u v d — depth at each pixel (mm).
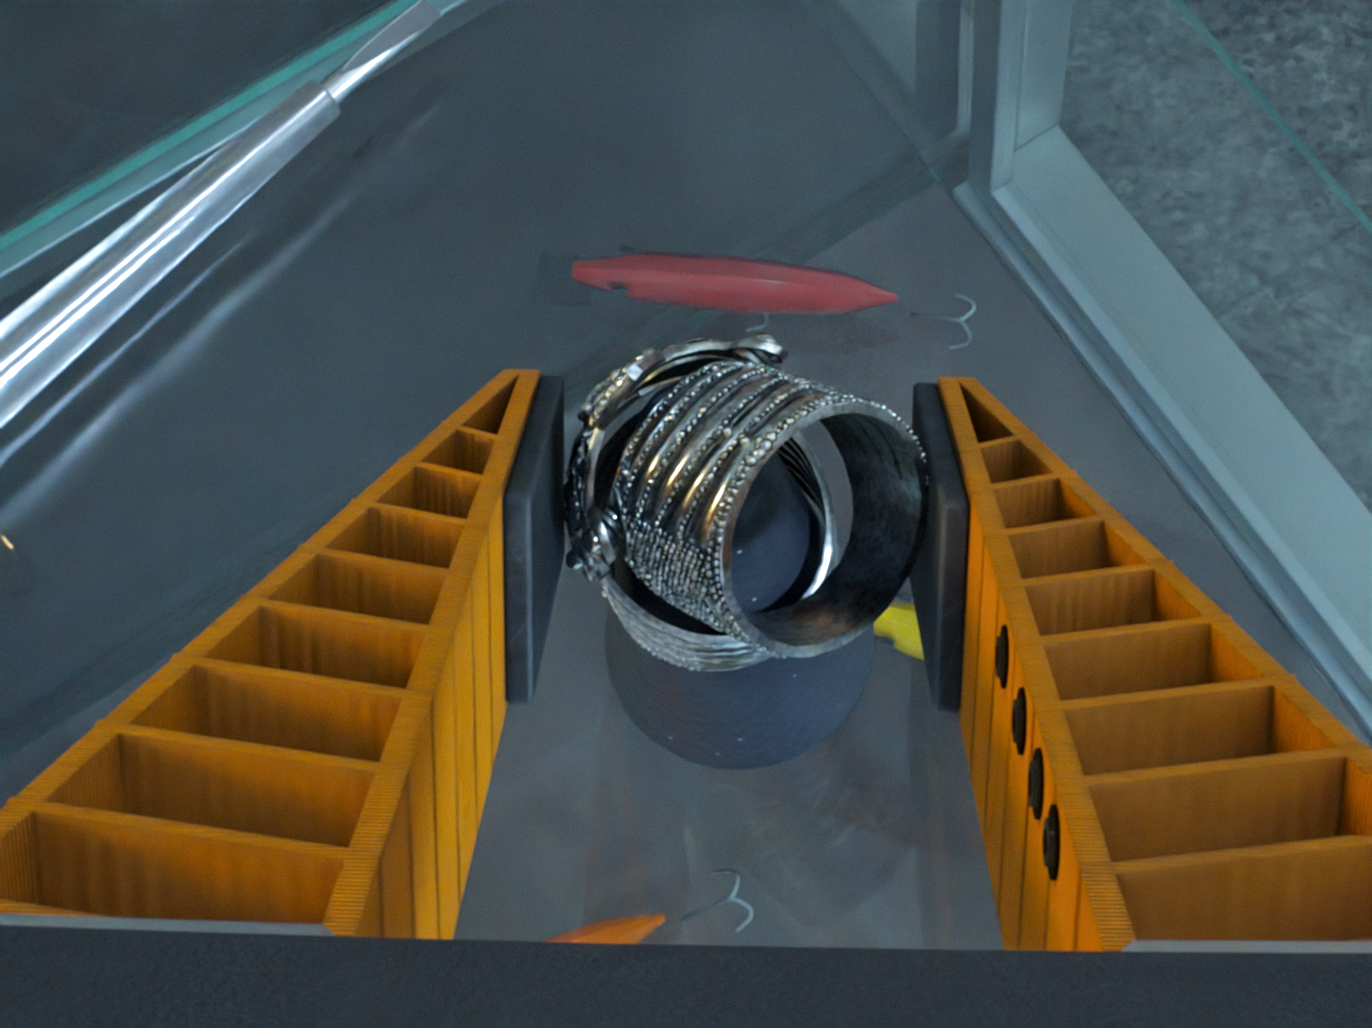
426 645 137
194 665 134
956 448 178
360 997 76
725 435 171
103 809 123
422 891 127
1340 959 79
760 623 181
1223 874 112
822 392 173
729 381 178
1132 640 141
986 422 188
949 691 171
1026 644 139
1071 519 161
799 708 218
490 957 79
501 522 167
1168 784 121
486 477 168
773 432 167
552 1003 76
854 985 77
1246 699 133
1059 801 118
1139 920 111
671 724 221
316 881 112
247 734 134
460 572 149
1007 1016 75
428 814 129
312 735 132
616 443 199
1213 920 113
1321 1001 76
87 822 114
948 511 166
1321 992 77
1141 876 111
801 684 214
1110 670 141
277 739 133
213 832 113
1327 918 114
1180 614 147
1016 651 138
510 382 194
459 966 78
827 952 79
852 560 184
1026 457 178
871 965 78
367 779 121
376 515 161
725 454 170
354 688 131
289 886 112
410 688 131
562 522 198
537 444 179
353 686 131
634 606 195
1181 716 132
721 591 169
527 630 170
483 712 157
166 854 114
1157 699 131
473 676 150
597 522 180
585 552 186
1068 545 160
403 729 125
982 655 157
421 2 251
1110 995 77
